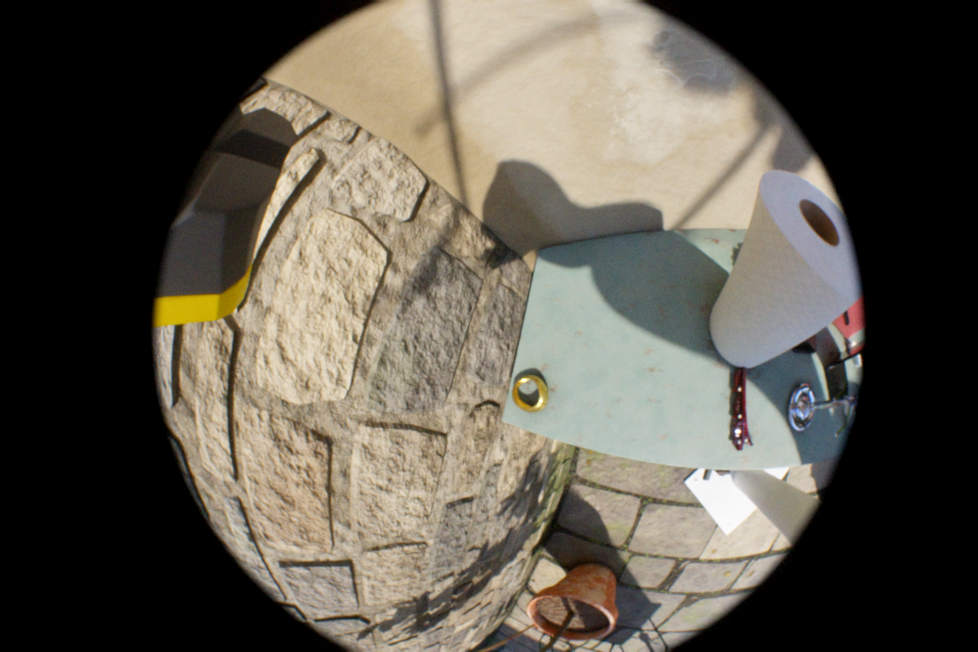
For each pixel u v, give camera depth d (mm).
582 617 277
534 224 420
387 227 275
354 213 226
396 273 298
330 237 200
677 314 252
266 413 129
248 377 114
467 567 380
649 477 752
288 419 157
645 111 121
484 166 290
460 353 411
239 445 78
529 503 664
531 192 333
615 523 732
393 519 252
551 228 419
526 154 253
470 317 422
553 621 316
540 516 769
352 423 238
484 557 451
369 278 257
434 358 354
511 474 551
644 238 320
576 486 969
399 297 306
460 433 412
